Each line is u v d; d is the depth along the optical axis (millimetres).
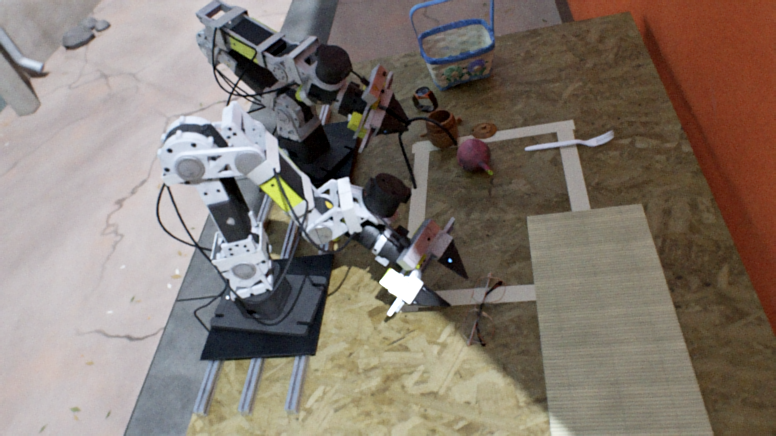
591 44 1475
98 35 5205
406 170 1313
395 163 1342
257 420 958
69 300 2695
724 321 866
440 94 1493
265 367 1030
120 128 3796
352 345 1014
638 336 883
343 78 1101
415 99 1460
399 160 1346
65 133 3964
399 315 1033
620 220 1049
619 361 863
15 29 4795
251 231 986
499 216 1139
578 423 815
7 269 3005
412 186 1269
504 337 947
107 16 5535
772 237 932
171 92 3974
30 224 3256
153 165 3353
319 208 948
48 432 2179
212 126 832
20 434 2207
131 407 2161
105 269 2788
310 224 932
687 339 862
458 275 1062
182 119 827
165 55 4465
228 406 992
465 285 1042
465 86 1489
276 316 1052
